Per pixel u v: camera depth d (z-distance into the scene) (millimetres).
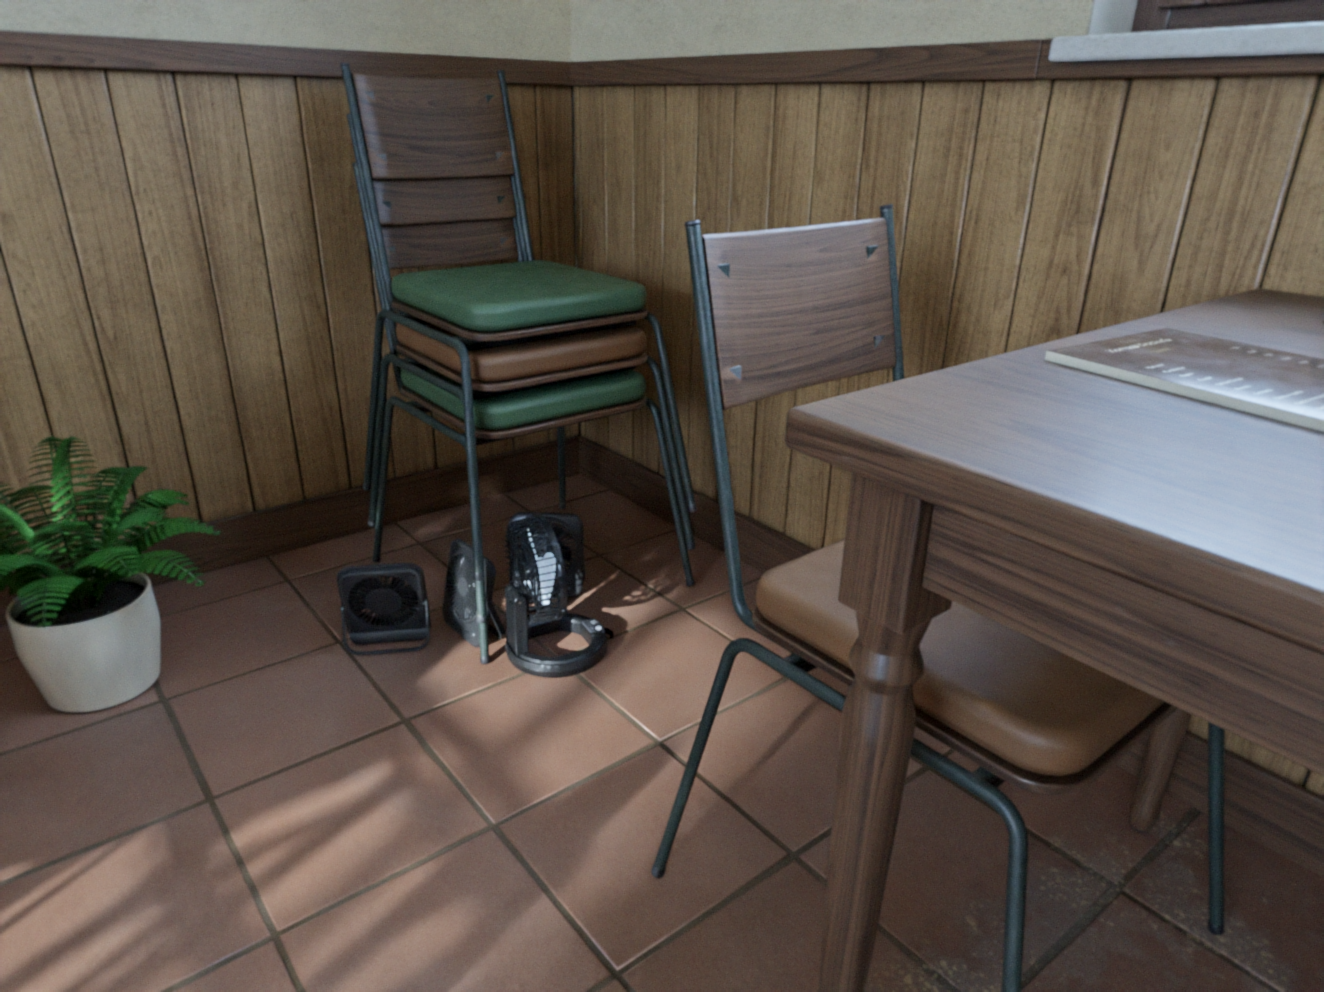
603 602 1851
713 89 1763
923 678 837
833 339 1122
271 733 1452
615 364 1671
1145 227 1202
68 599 1503
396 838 1250
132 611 1475
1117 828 1290
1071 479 501
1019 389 663
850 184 1560
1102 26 1222
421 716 1497
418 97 1787
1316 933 1131
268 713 1499
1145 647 505
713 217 1849
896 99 1450
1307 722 449
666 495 2190
